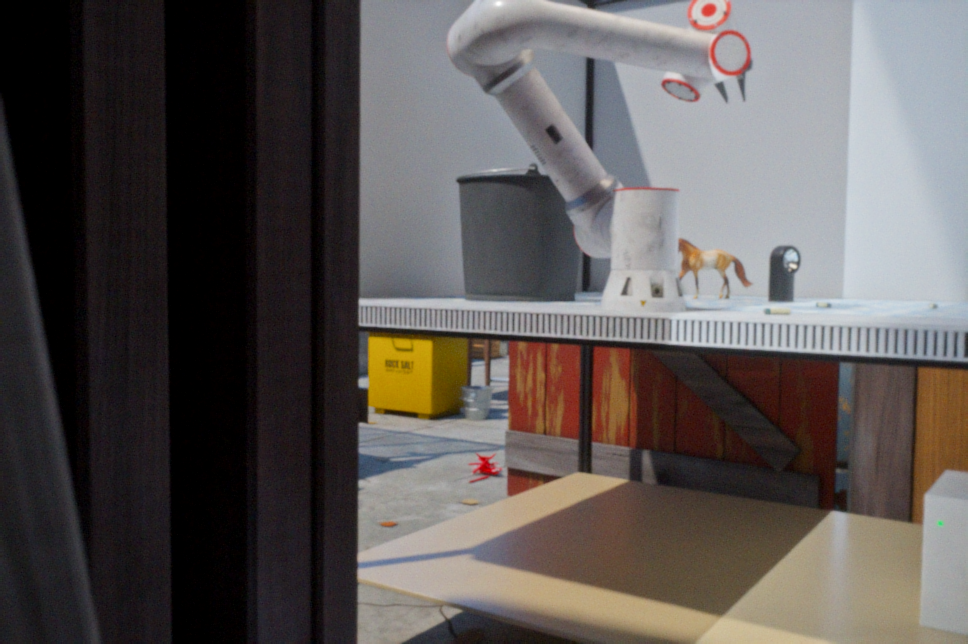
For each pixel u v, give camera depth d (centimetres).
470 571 203.3
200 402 52.1
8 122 43.3
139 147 43.1
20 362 15.6
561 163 167.9
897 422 262.4
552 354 335.8
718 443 297.3
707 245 281.0
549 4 152.0
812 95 261.7
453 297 222.9
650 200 155.8
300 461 53.2
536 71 166.3
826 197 260.6
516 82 164.1
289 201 51.6
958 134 241.2
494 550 218.7
